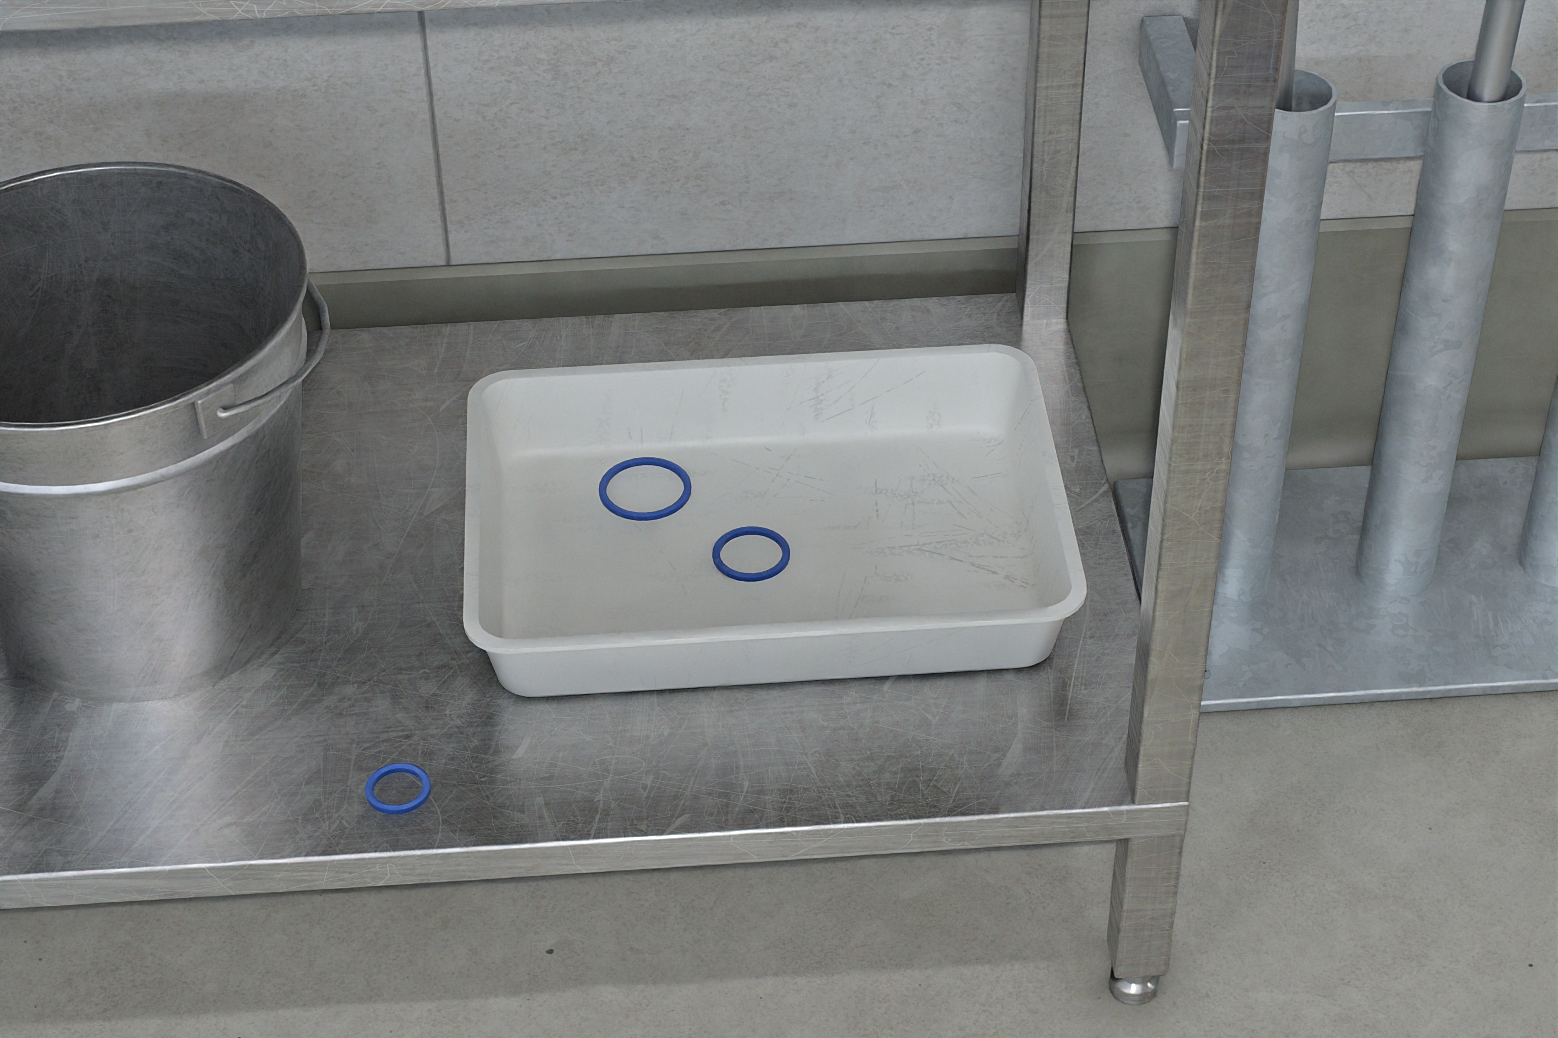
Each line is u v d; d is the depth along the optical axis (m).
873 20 2.043
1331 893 1.973
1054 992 1.908
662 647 1.803
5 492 1.685
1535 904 1.962
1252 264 1.484
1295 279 1.974
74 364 1.923
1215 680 2.120
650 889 1.983
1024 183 2.088
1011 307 2.161
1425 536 2.149
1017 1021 1.889
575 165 2.108
